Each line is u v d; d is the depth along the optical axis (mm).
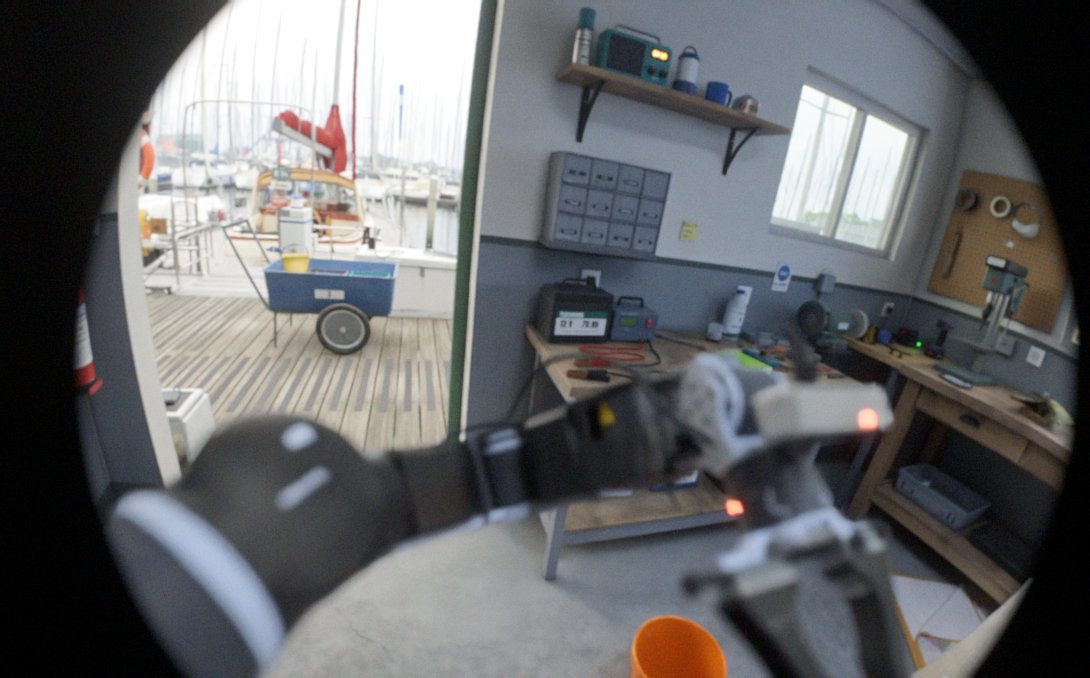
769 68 1667
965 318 2209
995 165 1979
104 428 1354
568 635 1424
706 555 1880
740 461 270
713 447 283
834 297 2287
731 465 274
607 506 1715
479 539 1770
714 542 1966
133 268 1281
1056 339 1735
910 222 2273
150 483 1496
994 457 2037
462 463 323
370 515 227
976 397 1667
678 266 1897
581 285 1690
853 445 2837
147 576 130
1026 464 1478
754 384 288
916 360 2106
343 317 3126
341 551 202
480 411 1861
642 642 1217
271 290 2954
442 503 289
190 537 150
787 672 215
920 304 2460
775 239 2011
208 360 2770
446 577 1565
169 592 132
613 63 1361
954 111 2078
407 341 3686
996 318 1871
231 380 2581
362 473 239
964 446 2198
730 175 1805
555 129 1515
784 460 258
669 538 1950
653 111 1597
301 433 223
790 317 2234
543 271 1708
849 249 2258
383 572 1531
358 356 3244
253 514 179
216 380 2551
